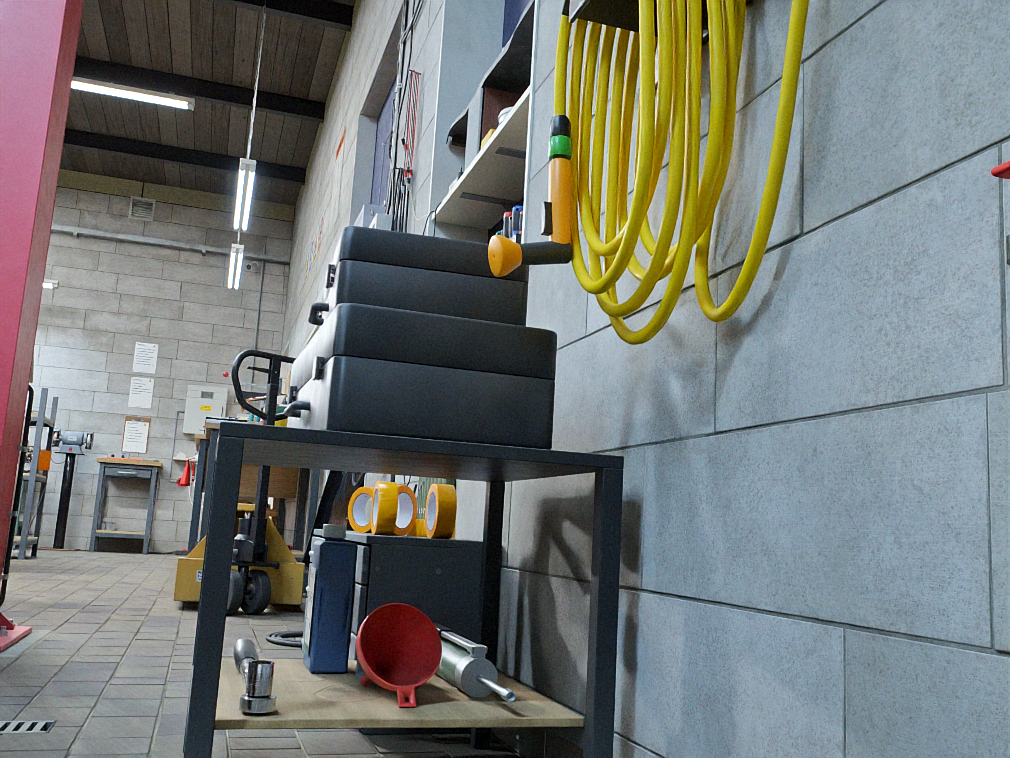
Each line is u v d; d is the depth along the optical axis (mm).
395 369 1205
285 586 3953
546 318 1762
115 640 2813
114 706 1866
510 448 1219
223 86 7239
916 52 854
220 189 9548
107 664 2375
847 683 855
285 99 7378
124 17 6336
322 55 6689
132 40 6638
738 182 1133
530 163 1964
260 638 3056
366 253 1263
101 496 8893
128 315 9253
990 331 739
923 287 815
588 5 1294
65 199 9221
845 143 940
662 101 1043
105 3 6174
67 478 8650
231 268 7553
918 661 774
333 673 1468
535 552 1685
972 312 759
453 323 1240
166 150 8507
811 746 895
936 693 752
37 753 1481
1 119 2735
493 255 1235
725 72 1071
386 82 4701
